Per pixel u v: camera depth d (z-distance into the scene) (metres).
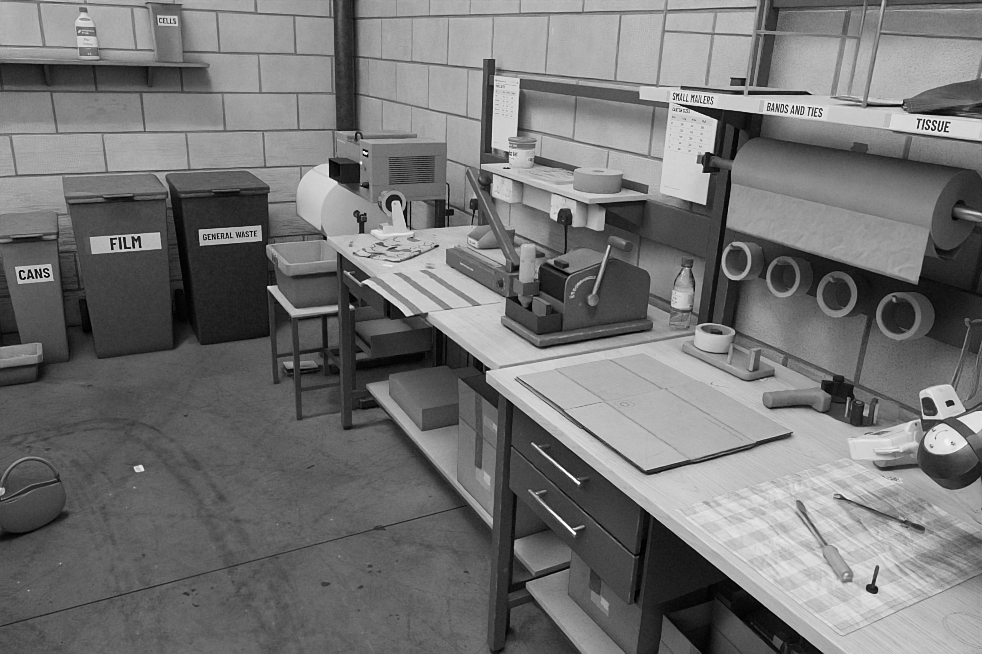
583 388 1.882
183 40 4.463
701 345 2.113
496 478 2.106
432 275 2.761
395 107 4.460
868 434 1.328
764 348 2.247
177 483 3.091
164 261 4.201
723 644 1.949
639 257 2.701
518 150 2.900
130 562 2.622
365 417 3.692
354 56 4.964
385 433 3.550
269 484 3.110
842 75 1.914
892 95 1.807
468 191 3.782
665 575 1.644
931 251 1.458
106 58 4.313
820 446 1.674
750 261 2.048
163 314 4.298
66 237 4.501
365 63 4.792
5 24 4.053
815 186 1.616
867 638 1.125
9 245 3.846
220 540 2.755
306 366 4.147
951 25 1.670
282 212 5.042
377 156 3.396
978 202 1.459
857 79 1.880
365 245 3.152
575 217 2.494
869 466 1.600
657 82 1.892
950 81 1.686
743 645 1.882
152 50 4.409
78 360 4.195
